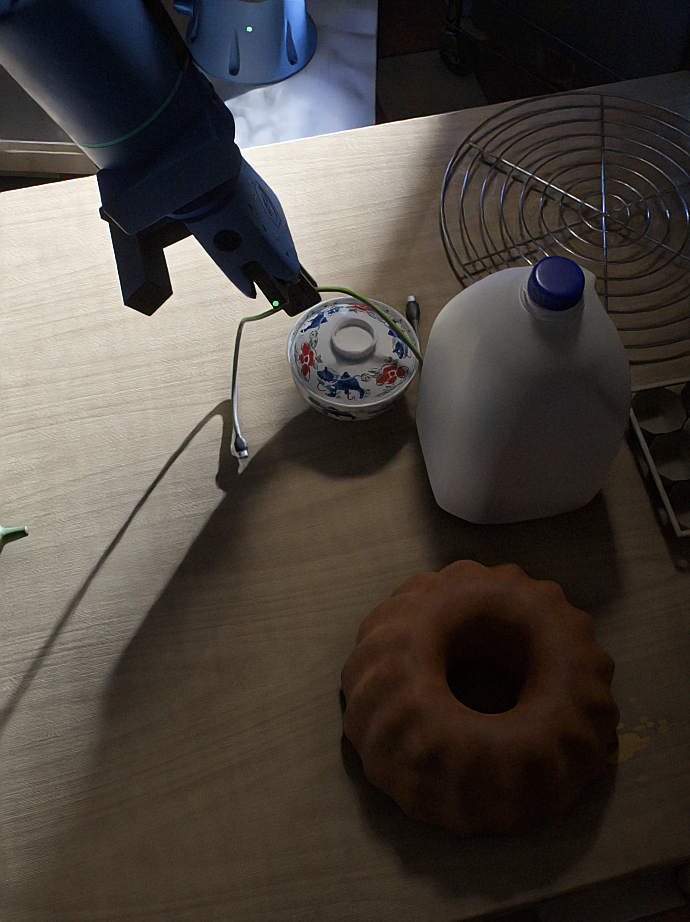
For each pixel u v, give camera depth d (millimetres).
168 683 1084
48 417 1205
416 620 1017
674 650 1115
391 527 1162
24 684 1078
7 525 1149
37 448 1188
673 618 1130
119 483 1174
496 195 1357
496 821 1006
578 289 977
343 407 1146
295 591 1129
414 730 983
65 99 846
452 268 1307
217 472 1183
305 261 1305
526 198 1356
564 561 1153
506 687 1093
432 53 2517
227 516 1162
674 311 1292
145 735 1061
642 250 1328
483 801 987
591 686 1001
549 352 995
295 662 1097
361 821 1034
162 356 1243
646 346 1247
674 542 1166
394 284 1295
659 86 1443
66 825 1023
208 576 1132
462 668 1100
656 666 1107
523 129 1403
